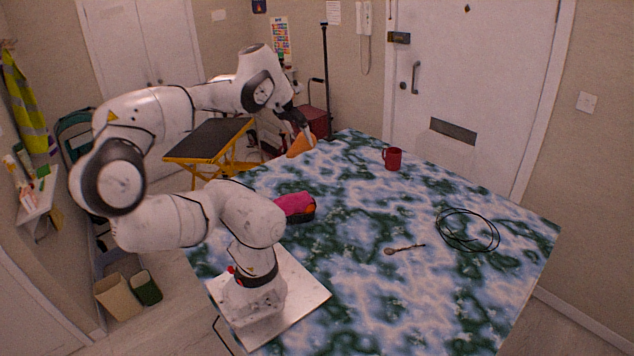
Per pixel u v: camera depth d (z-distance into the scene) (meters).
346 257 0.988
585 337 1.178
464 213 1.123
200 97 0.650
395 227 1.091
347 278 0.914
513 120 1.256
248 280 0.751
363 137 1.731
